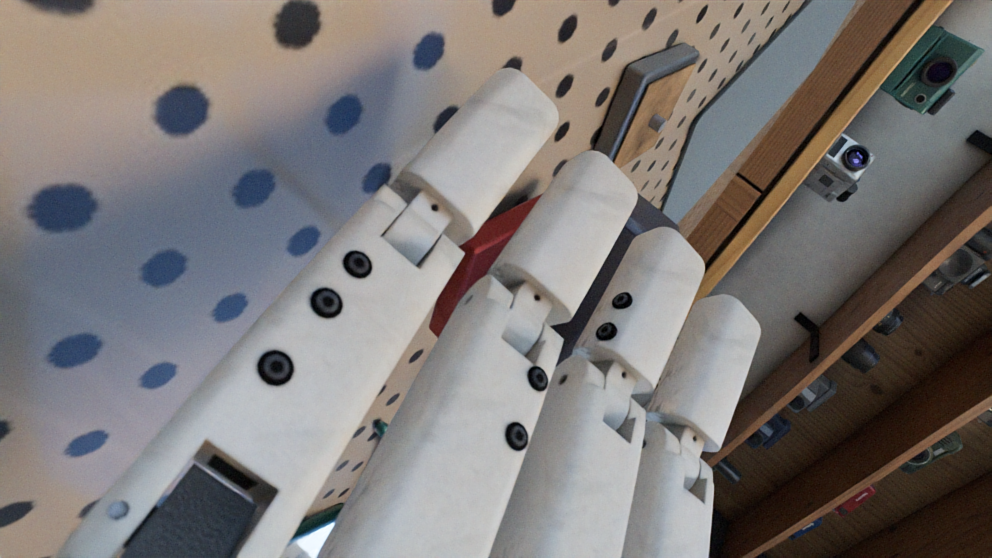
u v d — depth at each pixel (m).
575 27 0.119
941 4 0.543
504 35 0.101
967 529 0.889
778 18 0.260
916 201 0.931
